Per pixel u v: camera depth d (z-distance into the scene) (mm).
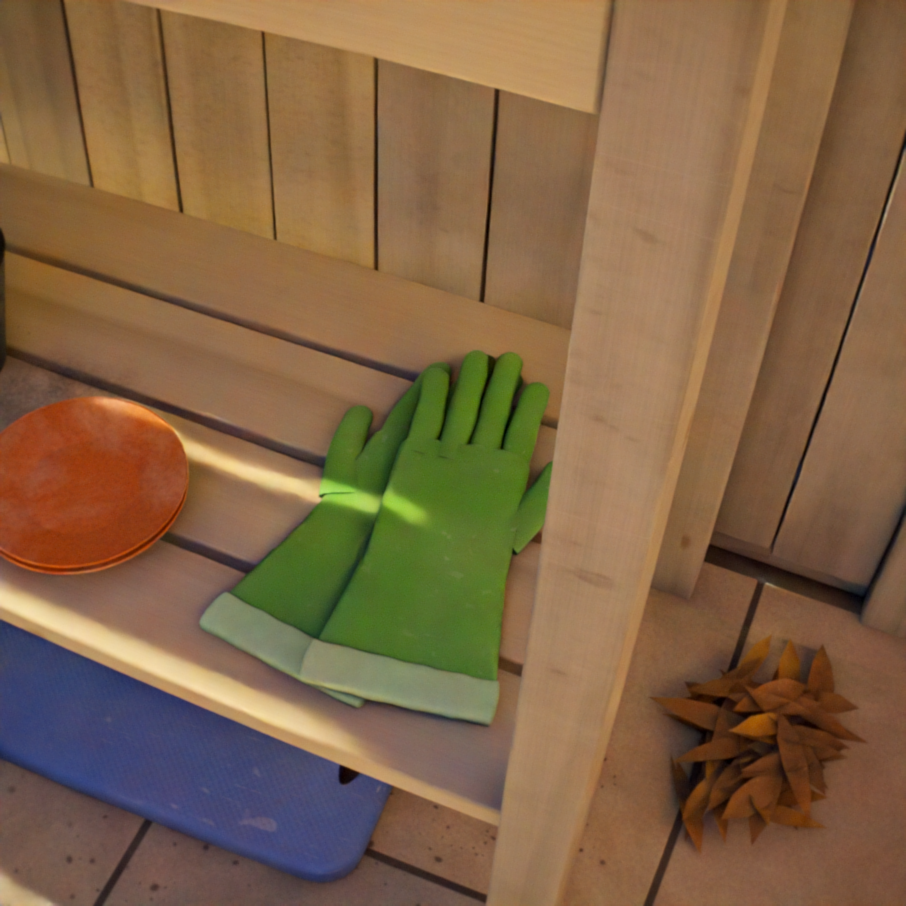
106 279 1059
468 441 924
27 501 880
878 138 881
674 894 1036
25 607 840
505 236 1083
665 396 460
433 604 835
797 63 808
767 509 1184
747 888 1040
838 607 1229
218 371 985
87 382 988
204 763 1071
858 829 1076
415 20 396
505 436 930
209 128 1128
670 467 491
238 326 1017
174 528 887
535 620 585
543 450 944
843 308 996
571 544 538
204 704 812
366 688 790
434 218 1099
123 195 1231
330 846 1027
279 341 1008
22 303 1028
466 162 1044
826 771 1113
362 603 833
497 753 785
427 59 405
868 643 1202
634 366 456
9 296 1033
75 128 1190
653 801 1091
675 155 389
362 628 821
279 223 1175
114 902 1013
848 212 934
